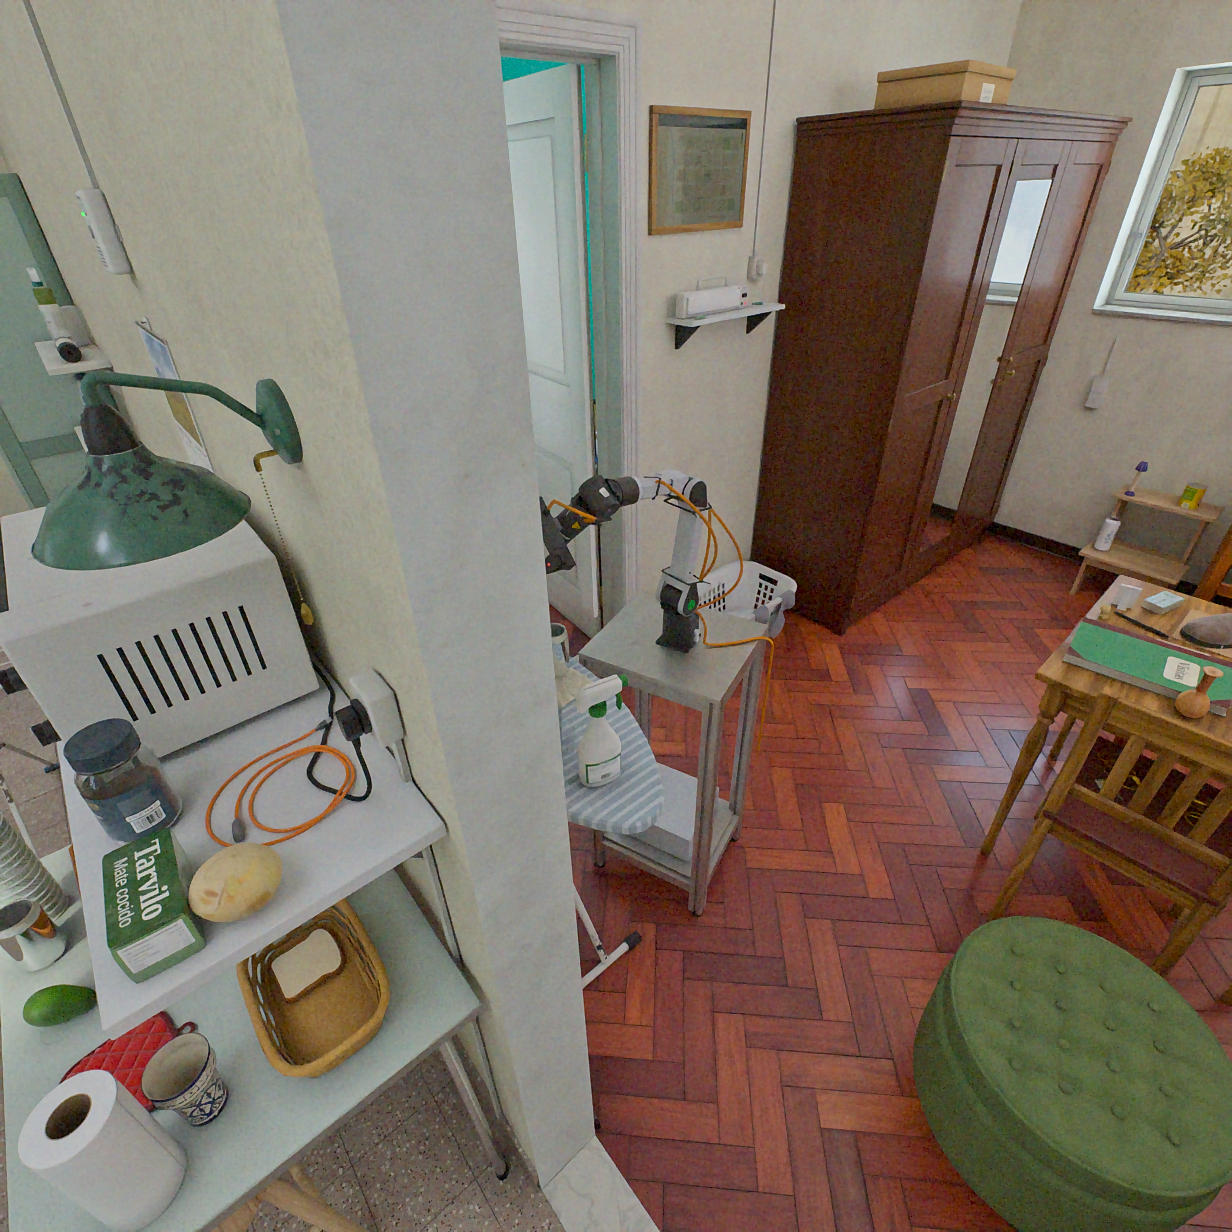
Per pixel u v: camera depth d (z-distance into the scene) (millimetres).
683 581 1537
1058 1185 1129
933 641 3036
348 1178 1432
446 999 1027
